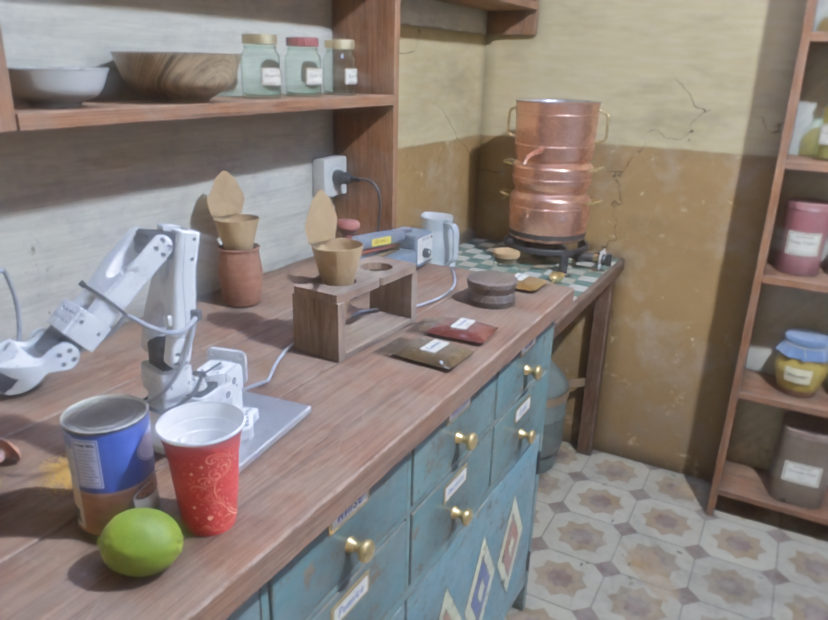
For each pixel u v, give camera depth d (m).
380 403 0.898
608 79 2.036
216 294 1.308
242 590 0.598
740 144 1.911
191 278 0.694
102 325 0.639
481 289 1.249
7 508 0.669
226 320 1.176
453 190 2.184
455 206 2.219
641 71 1.984
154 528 0.567
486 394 1.150
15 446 0.733
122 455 0.607
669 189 2.040
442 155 2.072
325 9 1.452
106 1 1.010
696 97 1.932
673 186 2.032
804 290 1.926
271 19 1.317
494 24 2.135
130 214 1.120
